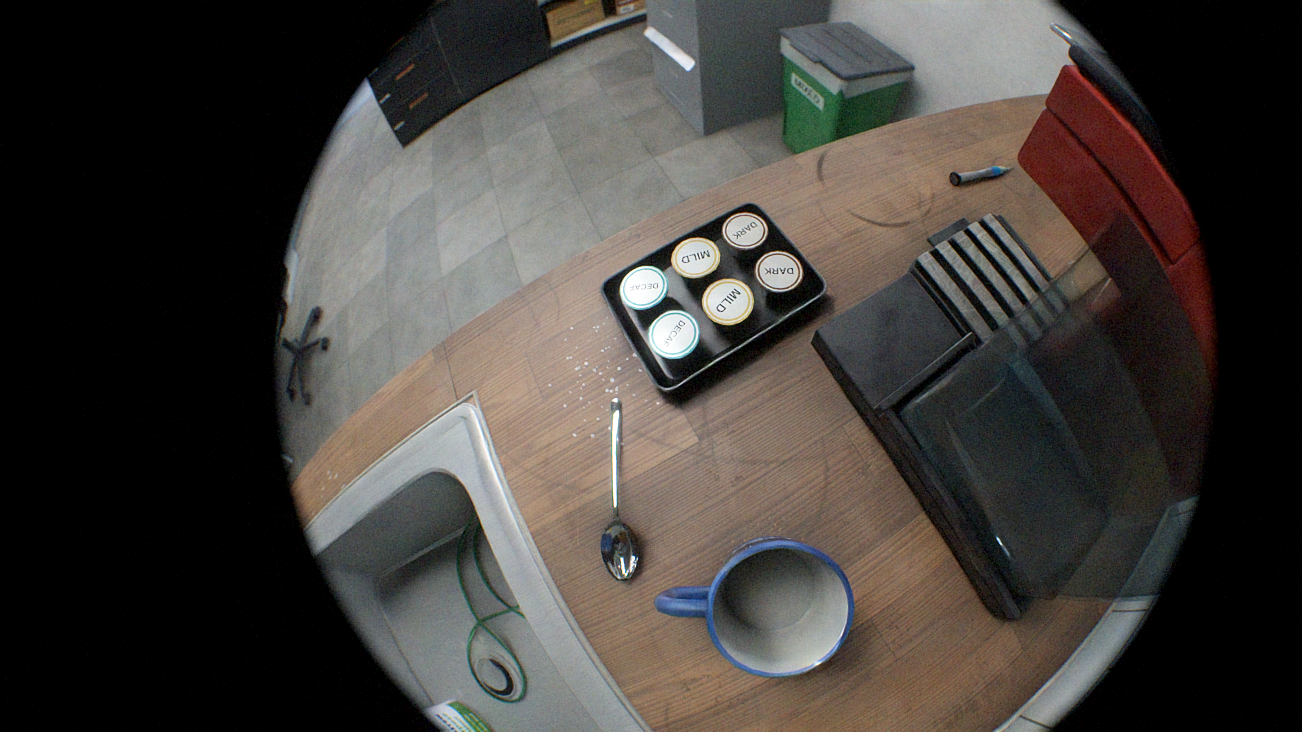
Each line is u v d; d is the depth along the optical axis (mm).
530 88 1846
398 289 1399
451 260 1440
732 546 302
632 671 264
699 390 342
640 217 1493
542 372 345
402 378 339
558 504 308
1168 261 124
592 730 362
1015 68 804
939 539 303
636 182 1554
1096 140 133
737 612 278
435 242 1477
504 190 1560
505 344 353
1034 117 506
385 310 1365
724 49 1279
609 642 272
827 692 260
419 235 1496
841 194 414
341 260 1479
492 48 1628
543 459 320
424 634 382
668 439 329
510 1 1399
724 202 407
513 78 1910
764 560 292
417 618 390
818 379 347
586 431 329
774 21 1242
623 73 1845
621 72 1850
